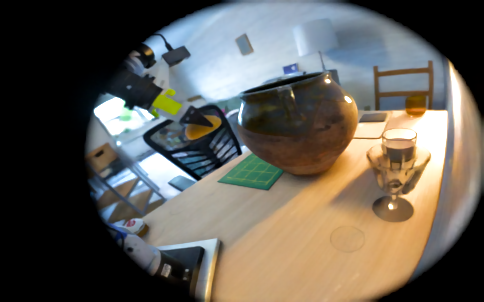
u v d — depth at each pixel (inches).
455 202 9.24
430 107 40.99
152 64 10.49
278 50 82.58
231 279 10.54
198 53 120.40
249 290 9.57
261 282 9.95
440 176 13.54
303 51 59.80
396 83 62.81
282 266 10.69
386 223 11.45
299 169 16.43
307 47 57.61
